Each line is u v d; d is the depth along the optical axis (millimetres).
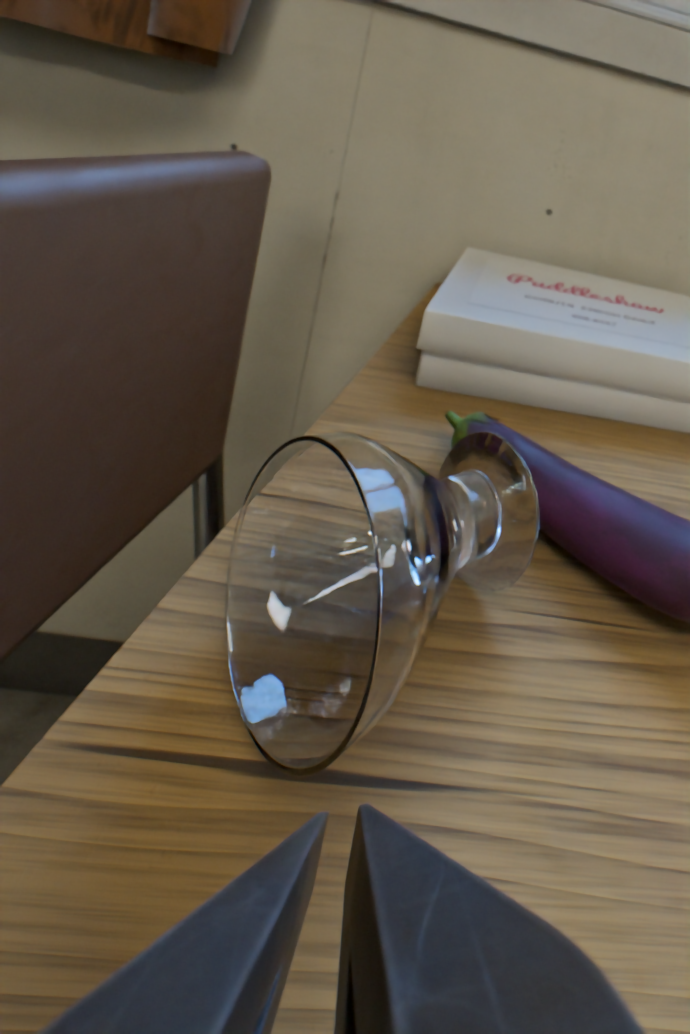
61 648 691
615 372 419
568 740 193
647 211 670
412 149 633
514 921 56
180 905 134
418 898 61
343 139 624
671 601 238
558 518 271
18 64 581
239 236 364
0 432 222
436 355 402
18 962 120
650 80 644
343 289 652
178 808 151
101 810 146
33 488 246
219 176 329
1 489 229
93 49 585
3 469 228
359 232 643
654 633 246
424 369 403
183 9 487
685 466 392
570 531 266
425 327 393
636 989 140
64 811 145
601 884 158
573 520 267
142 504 330
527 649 223
